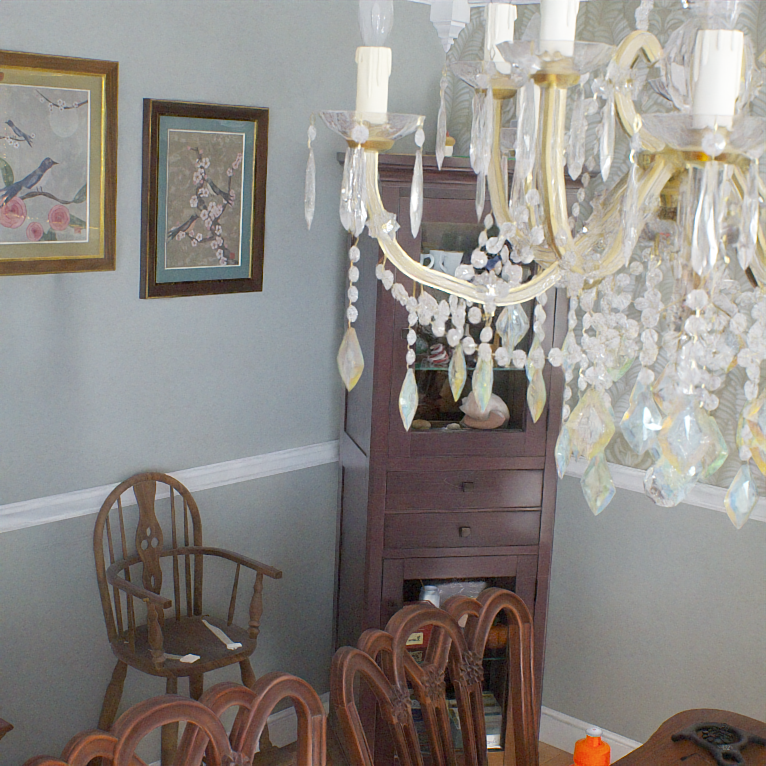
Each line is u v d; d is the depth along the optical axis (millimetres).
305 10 3456
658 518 3588
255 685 1890
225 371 3437
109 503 3079
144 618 3354
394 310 3191
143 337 3211
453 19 3793
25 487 3014
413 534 3311
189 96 3204
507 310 1219
